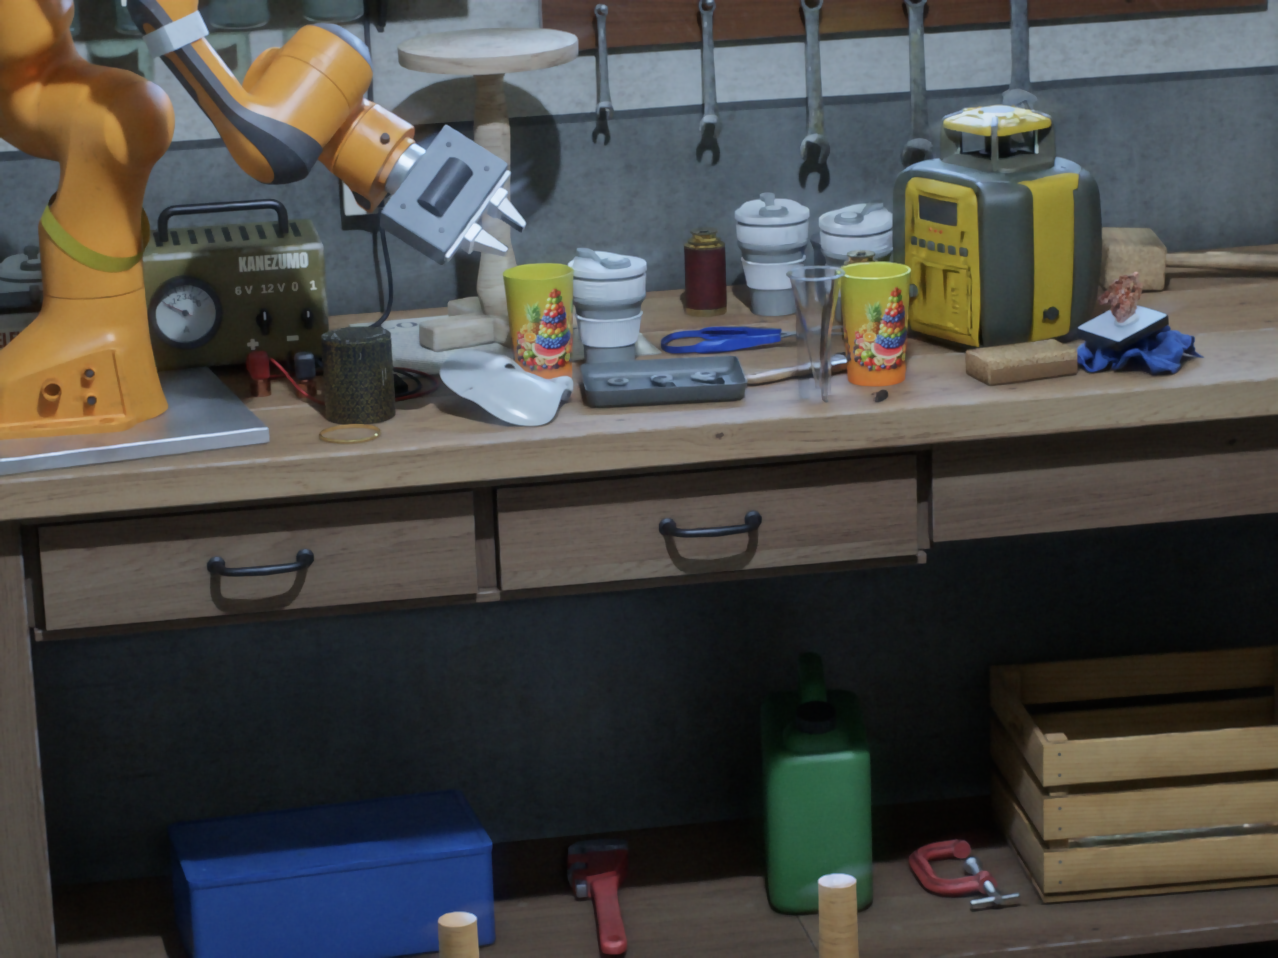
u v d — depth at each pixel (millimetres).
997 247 4269
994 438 4163
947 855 4715
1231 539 4949
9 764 4110
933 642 4916
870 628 4896
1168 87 4772
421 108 4618
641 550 4166
